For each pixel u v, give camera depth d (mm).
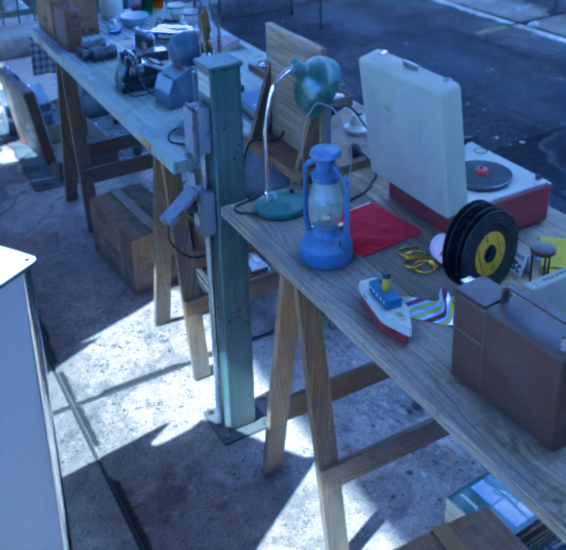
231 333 2751
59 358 3303
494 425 1596
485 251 1992
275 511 2585
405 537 2480
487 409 1635
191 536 2517
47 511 2144
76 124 4074
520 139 4938
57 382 3174
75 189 4479
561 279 1754
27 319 1967
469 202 1936
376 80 2167
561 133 4986
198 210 2582
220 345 2797
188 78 3114
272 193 2404
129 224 3694
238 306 2730
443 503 2585
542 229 2231
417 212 2302
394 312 1847
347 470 2357
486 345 1614
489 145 4884
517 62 6133
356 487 2655
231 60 2457
